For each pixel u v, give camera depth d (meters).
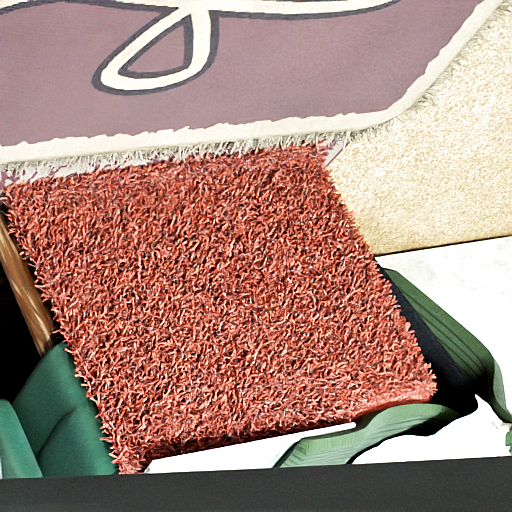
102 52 1.688
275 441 1.809
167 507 0.111
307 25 1.824
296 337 1.925
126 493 0.113
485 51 2.112
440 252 2.688
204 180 2.013
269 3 1.745
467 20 1.984
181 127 1.915
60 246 1.855
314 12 1.805
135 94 1.795
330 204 2.087
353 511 0.108
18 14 1.559
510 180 2.581
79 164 1.878
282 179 2.075
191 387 1.814
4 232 1.875
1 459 1.842
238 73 1.856
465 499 0.109
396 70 2.024
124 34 1.675
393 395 1.970
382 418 1.926
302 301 1.967
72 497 0.113
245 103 1.930
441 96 2.180
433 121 2.243
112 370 1.780
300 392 1.895
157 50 1.733
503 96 2.269
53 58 1.658
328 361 1.928
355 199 2.374
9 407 1.866
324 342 1.957
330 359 1.936
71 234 1.877
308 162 2.111
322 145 2.143
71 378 1.788
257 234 2.002
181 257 1.926
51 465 1.839
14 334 2.265
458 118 2.271
